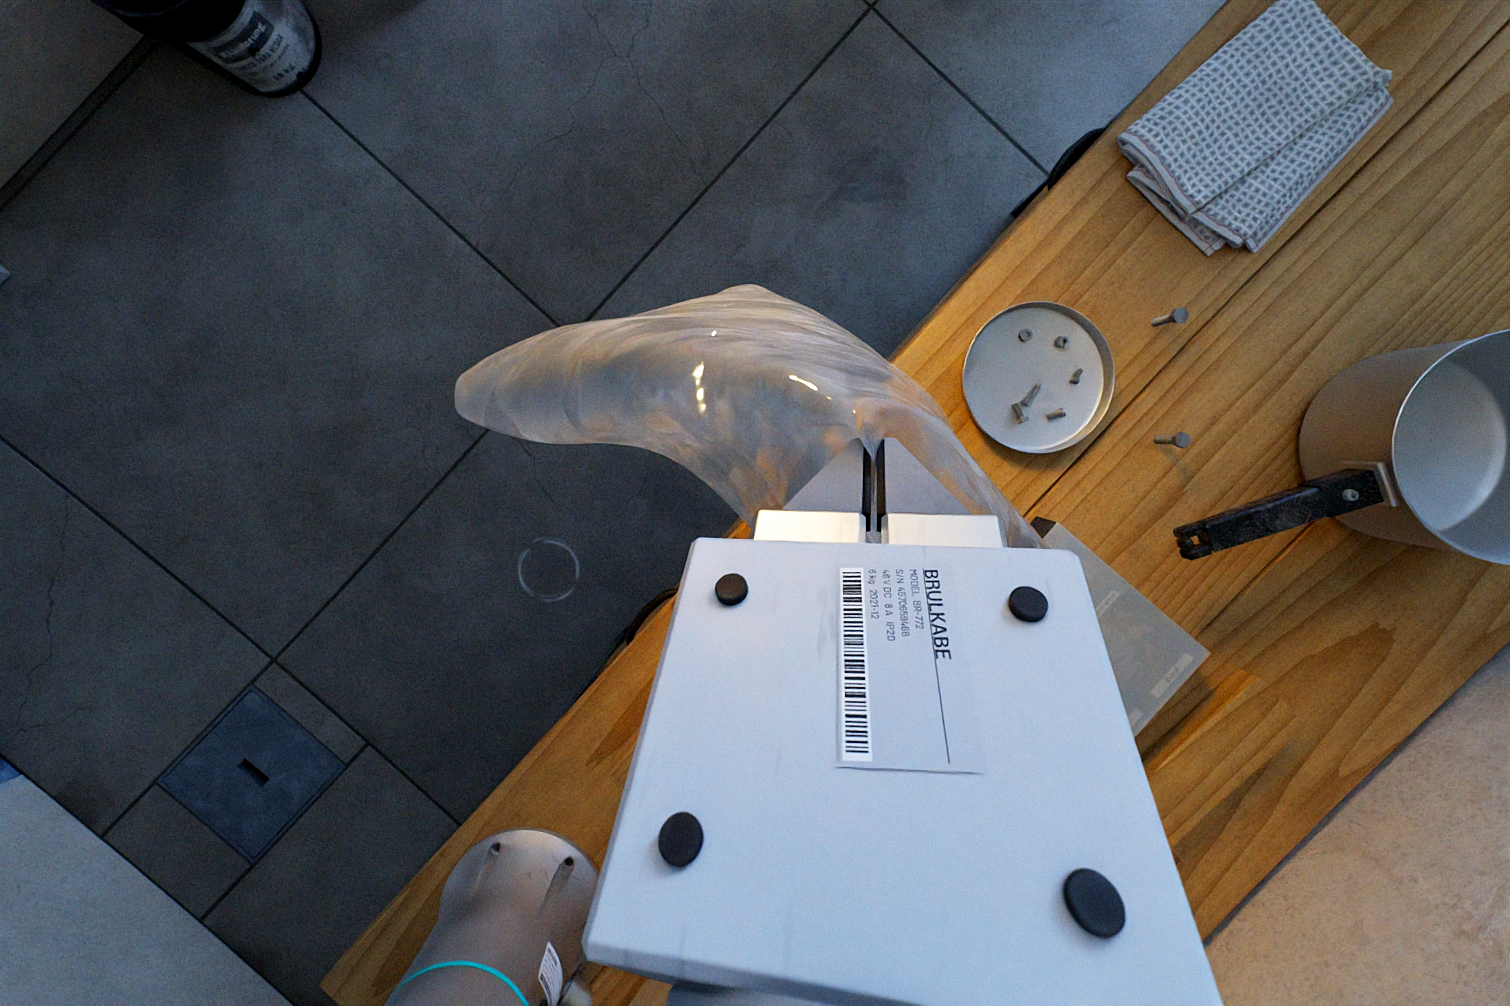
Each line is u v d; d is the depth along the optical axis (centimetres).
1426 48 54.6
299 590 147.3
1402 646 55.9
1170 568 55.9
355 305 145.6
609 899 7.5
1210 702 55.3
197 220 145.3
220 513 147.0
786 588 10.4
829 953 6.8
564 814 56.8
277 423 146.4
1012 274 55.3
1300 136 53.1
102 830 148.9
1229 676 56.0
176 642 147.8
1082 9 142.9
